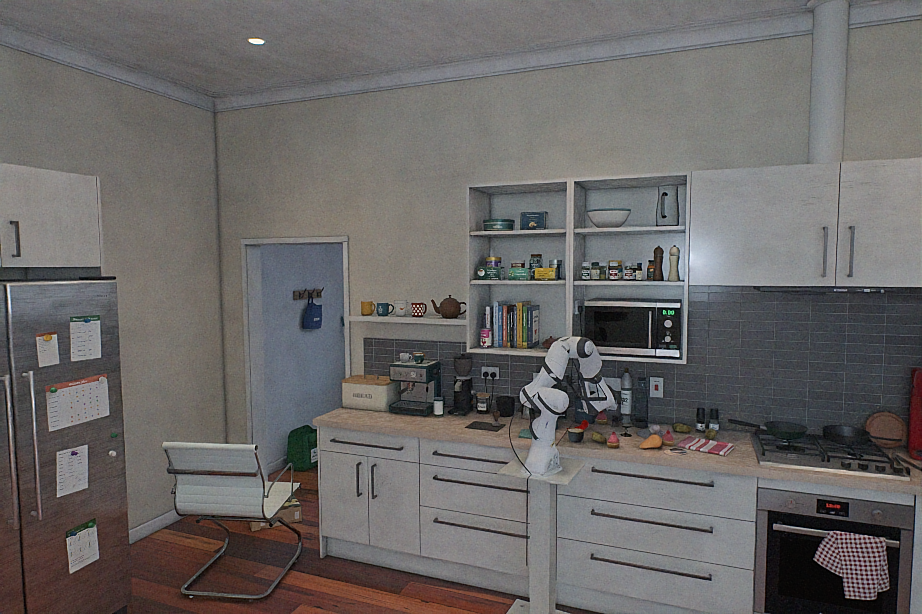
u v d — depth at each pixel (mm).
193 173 4287
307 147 4175
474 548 3254
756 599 2724
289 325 5356
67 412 2714
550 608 2820
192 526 4113
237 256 4480
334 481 3573
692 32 3147
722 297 3229
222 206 4500
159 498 4074
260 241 4371
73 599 2761
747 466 2690
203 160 4372
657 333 3011
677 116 3256
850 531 2563
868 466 2667
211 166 4446
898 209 2582
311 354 5678
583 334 3496
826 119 2816
